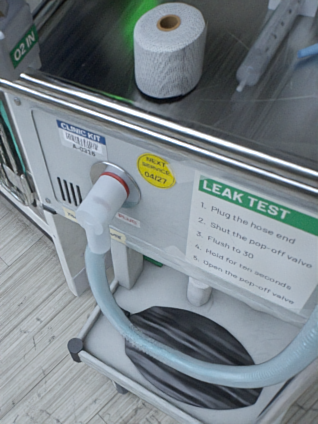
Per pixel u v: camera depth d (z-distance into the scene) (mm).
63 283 1216
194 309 949
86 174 431
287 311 407
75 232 992
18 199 997
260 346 889
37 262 1260
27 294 1227
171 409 858
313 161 270
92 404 1070
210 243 398
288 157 275
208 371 516
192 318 933
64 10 395
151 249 469
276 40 310
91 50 368
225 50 336
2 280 1262
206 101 321
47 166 463
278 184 289
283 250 348
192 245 417
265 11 343
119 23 373
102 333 973
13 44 307
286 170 276
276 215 324
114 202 399
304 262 345
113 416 1048
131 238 476
